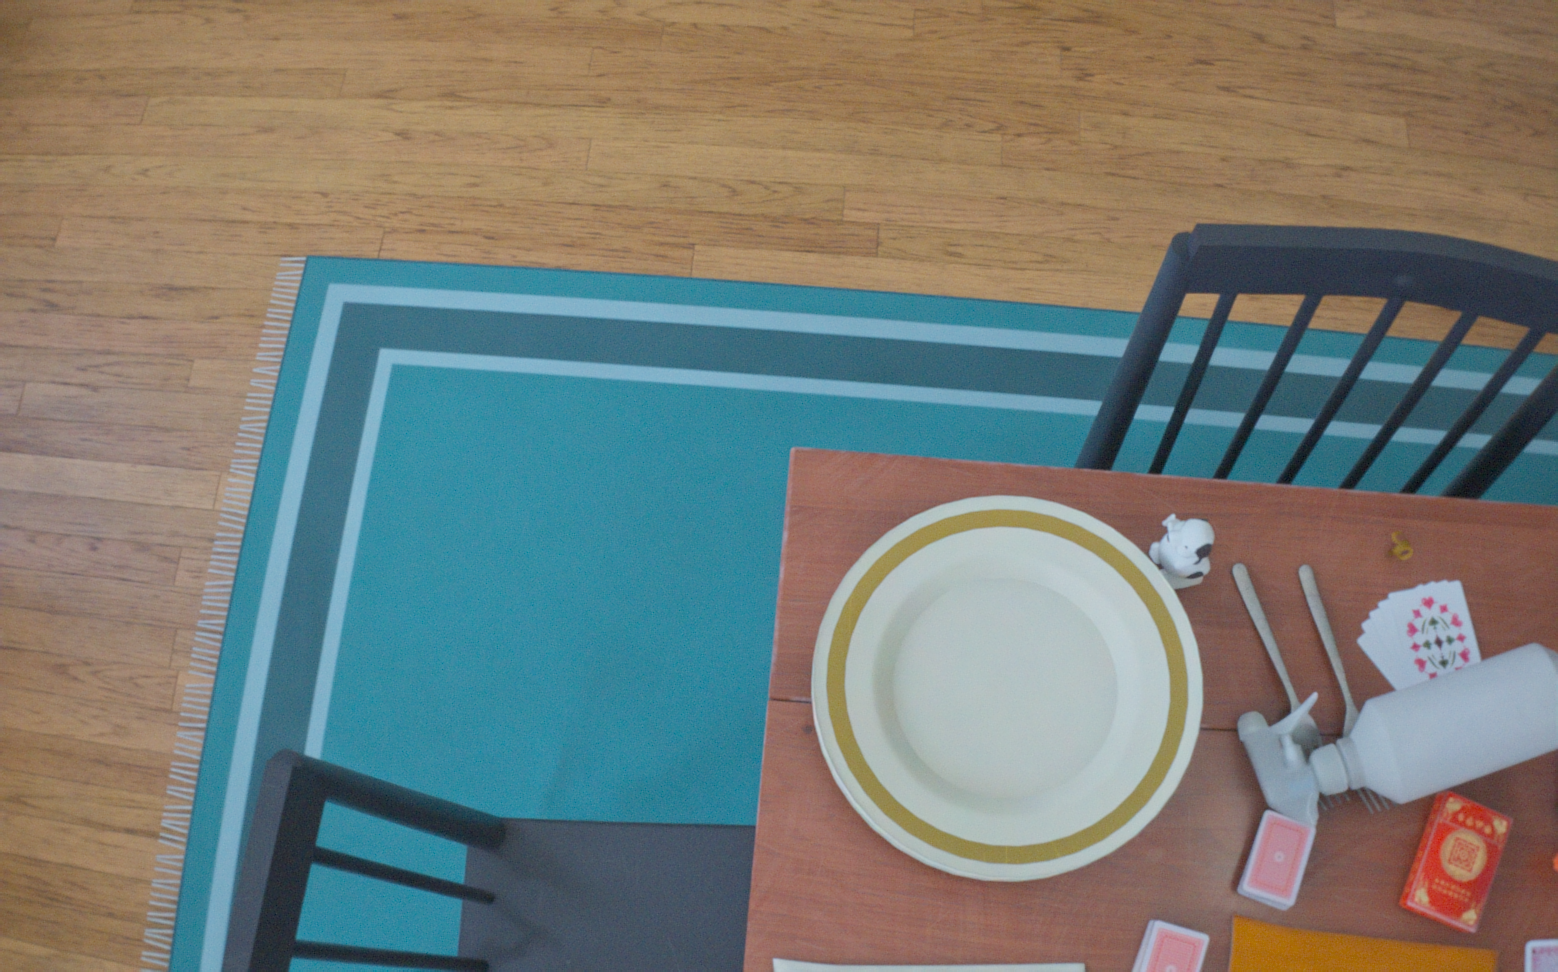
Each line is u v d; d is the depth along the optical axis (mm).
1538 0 2128
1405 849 934
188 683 1746
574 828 1232
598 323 1914
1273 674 982
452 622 1767
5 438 1873
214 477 1848
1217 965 910
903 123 2031
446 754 1707
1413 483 1246
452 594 1780
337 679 1742
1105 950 916
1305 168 2002
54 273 1968
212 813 1680
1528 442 1142
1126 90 2051
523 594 1780
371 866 983
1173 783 909
